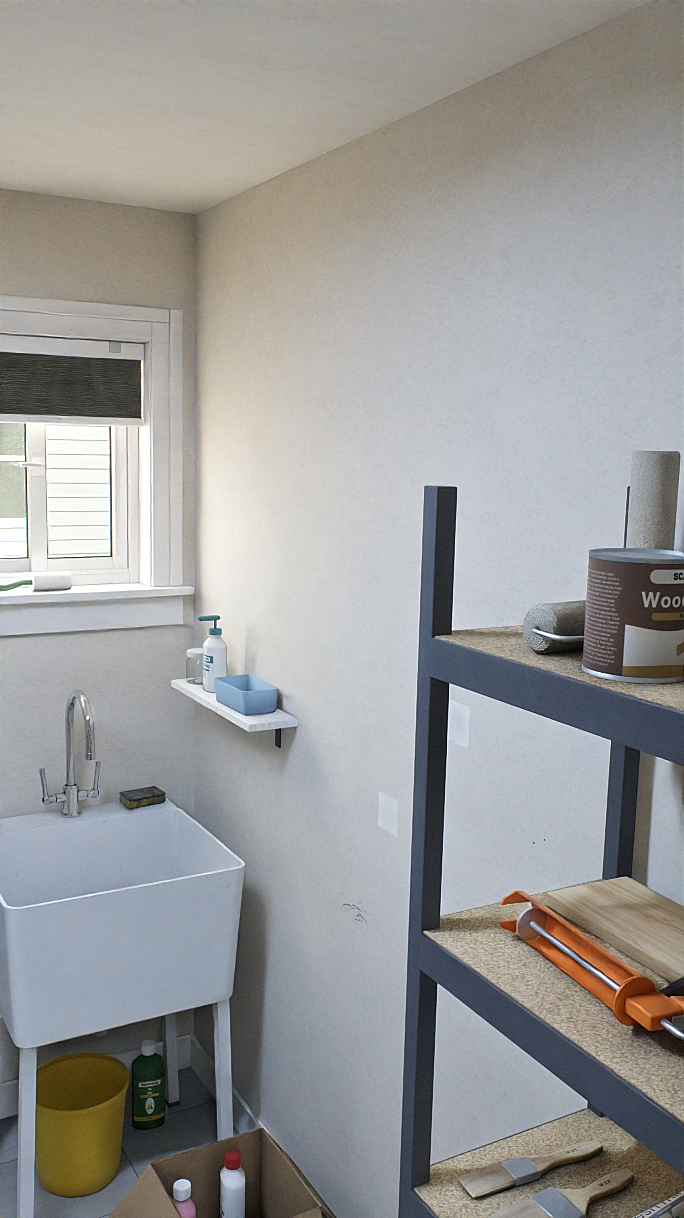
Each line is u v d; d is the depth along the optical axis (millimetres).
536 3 1447
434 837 1347
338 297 2204
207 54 1668
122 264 2769
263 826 2679
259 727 2427
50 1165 2630
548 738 1699
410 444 1999
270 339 2492
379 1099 2240
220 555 2824
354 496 2192
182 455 2908
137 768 2995
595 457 1571
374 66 1703
